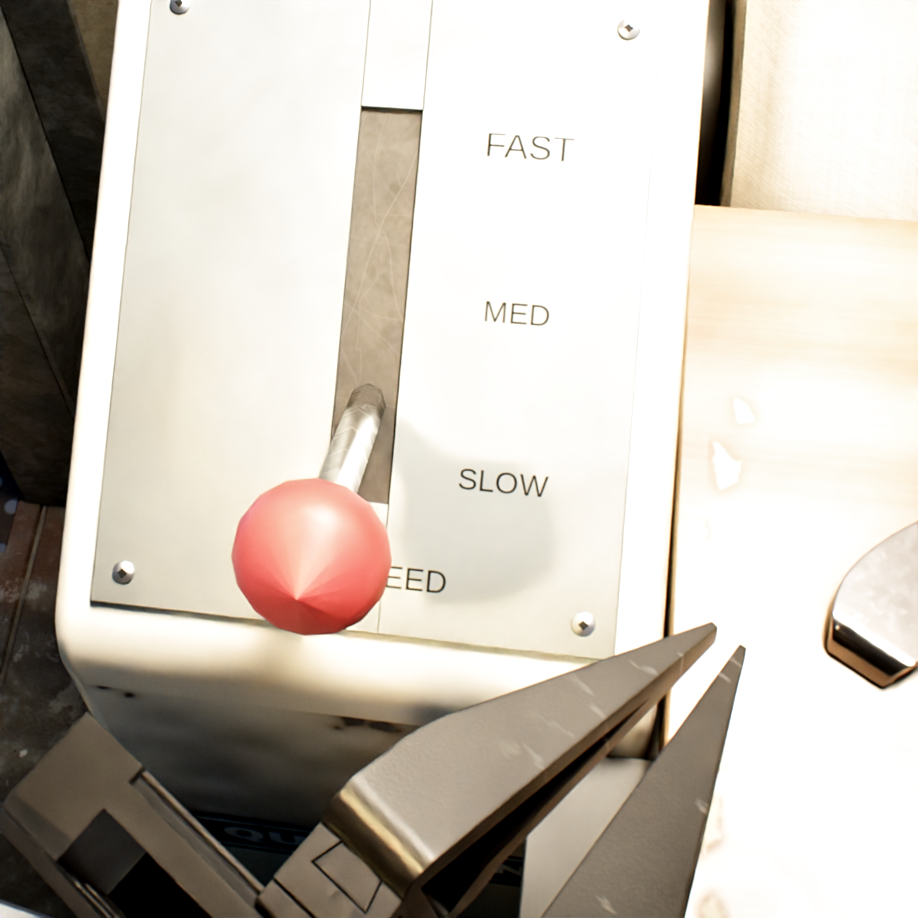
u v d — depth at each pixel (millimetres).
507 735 313
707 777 310
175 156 471
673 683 338
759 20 532
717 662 452
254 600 378
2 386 1353
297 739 494
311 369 459
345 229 462
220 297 465
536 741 312
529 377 450
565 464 446
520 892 447
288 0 471
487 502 449
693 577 465
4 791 1393
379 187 463
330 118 465
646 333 450
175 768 536
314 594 367
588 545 443
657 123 455
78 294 1348
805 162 521
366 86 465
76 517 469
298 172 465
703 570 465
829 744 438
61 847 316
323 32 468
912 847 422
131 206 472
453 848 300
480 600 446
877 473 475
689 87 456
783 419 487
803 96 519
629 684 322
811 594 459
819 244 516
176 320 466
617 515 443
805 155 520
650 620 443
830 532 468
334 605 371
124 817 317
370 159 465
